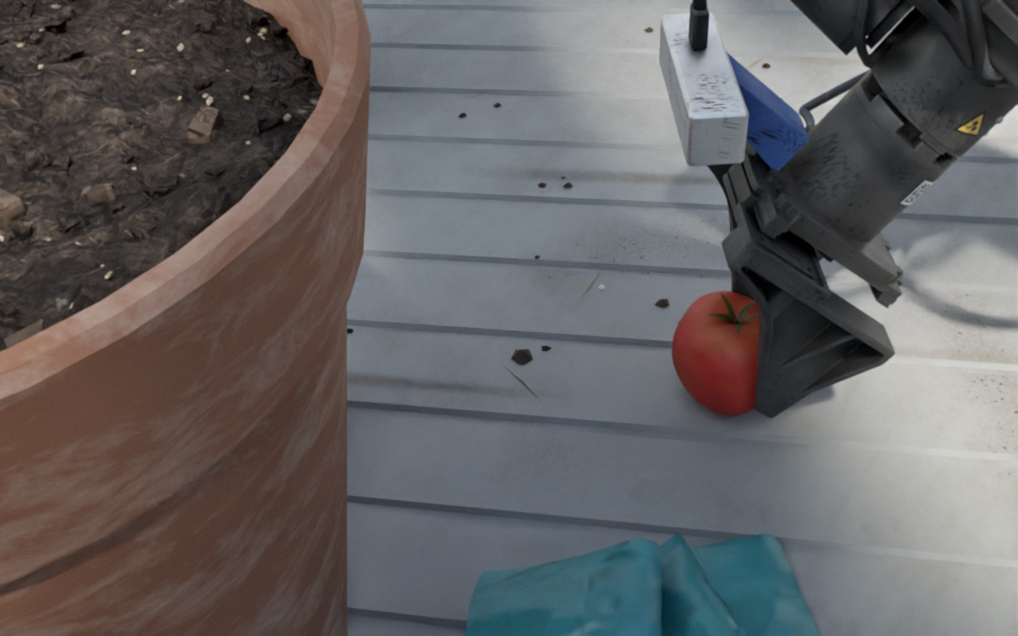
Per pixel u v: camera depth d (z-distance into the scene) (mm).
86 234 337
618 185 803
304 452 384
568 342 697
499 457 630
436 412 662
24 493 278
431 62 947
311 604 441
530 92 904
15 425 262
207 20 412
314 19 394
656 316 703
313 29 397
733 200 546
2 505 277
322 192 314
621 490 607
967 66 476
